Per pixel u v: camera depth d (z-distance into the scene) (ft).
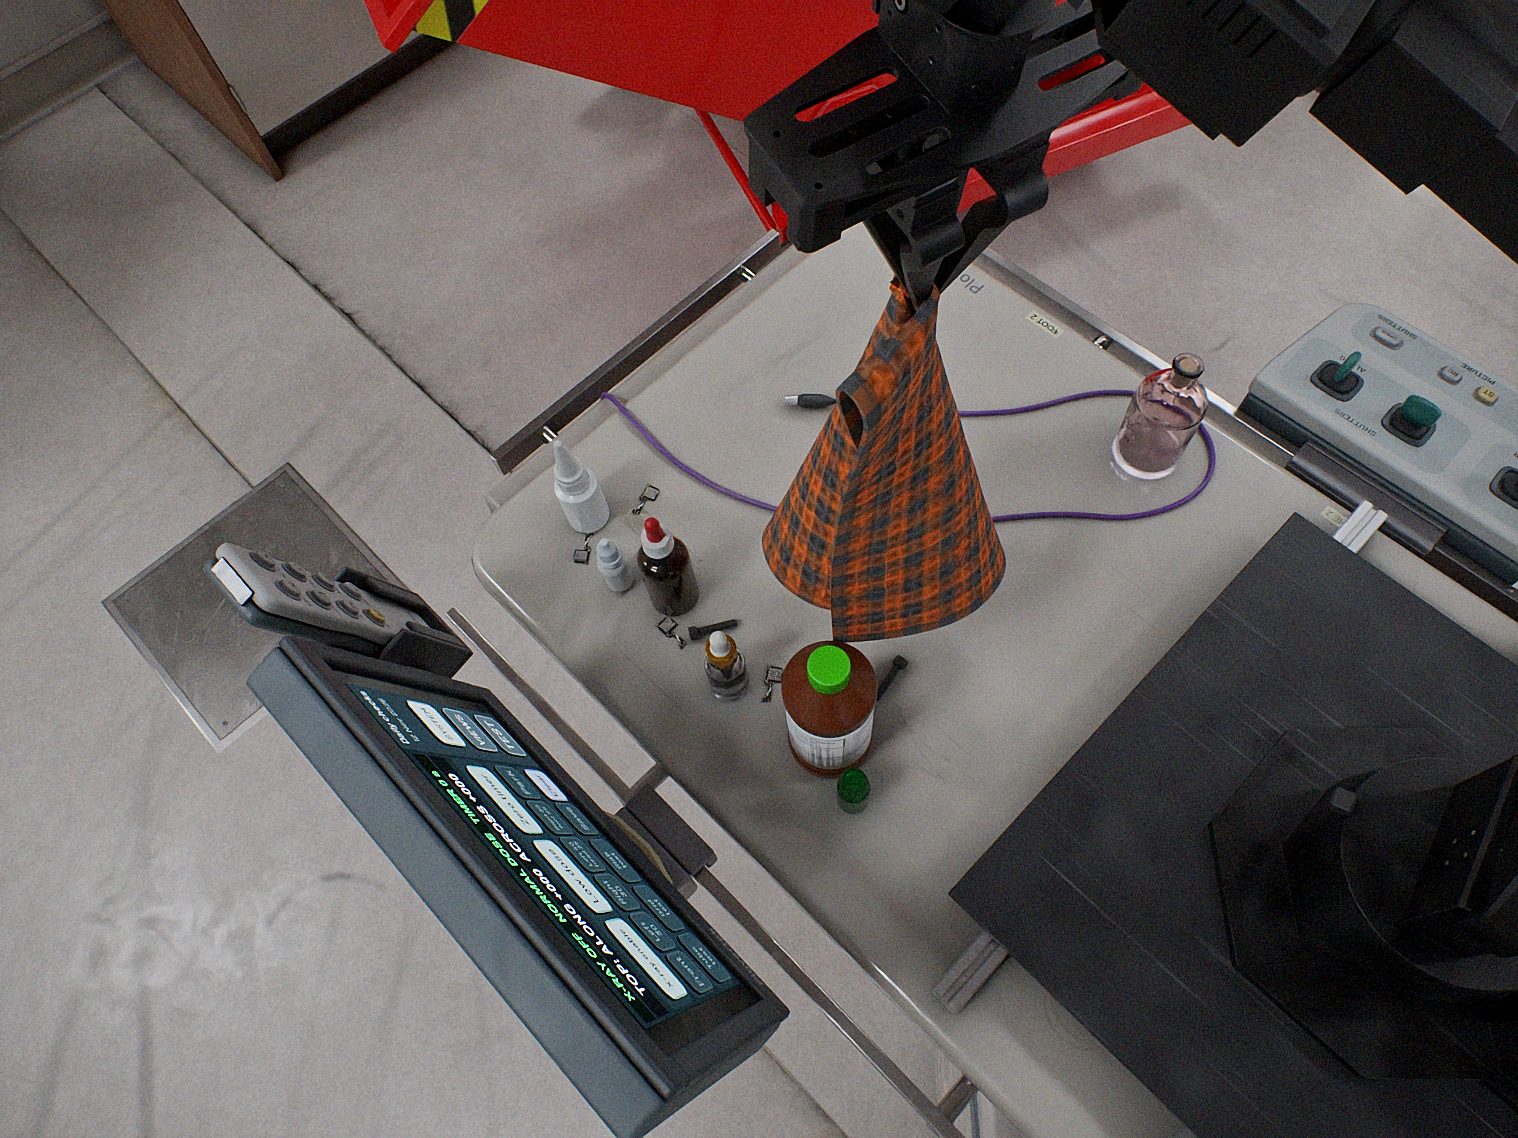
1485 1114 1.903
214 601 5.594
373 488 5.873
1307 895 1.989
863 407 1.416
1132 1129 1.998
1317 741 2.197
